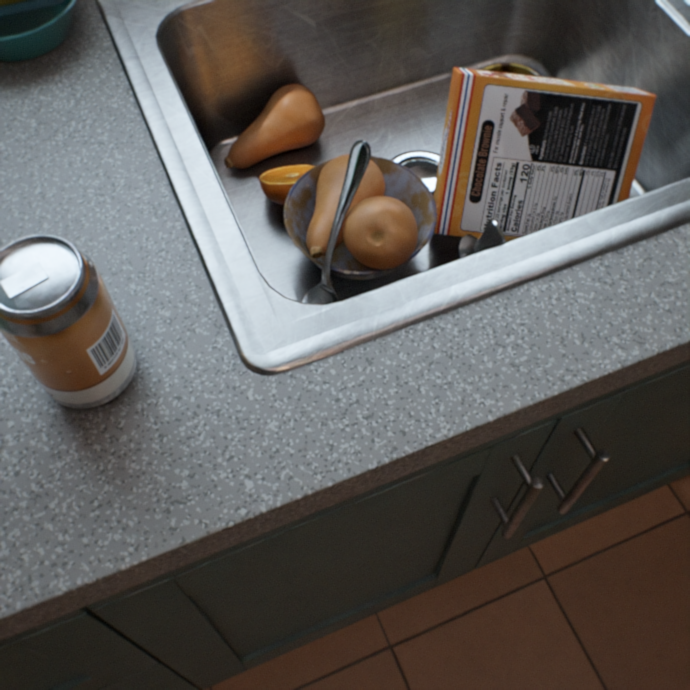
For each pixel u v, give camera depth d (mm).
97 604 635
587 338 556
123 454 513
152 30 724
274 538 680
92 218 614
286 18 797
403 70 912
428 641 1313
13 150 652
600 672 1287
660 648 1305
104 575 474
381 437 519
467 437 532
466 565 1162
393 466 520
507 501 922
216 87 828
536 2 896
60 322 436
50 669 763
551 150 723
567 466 898
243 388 538
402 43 881
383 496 707
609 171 729
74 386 490
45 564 477
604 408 760
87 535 486
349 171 692
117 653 783
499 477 816
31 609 468
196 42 777
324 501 522
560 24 892
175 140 653
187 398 534
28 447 516
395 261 695
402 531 872
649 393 781
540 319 565
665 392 803
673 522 1414
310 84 874
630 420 873
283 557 768
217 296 573
